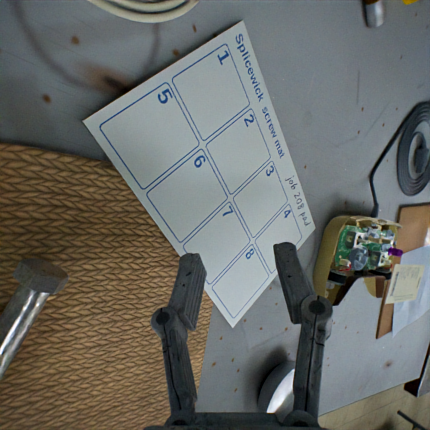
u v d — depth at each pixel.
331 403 0.424
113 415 0.213
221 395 0.284
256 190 0.252
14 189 0.153
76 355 0.188
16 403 0.173
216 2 0.203
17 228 0.157
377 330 0.468
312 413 0.118
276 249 0.173
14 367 0.169
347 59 0.298
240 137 0.230
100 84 0.171
